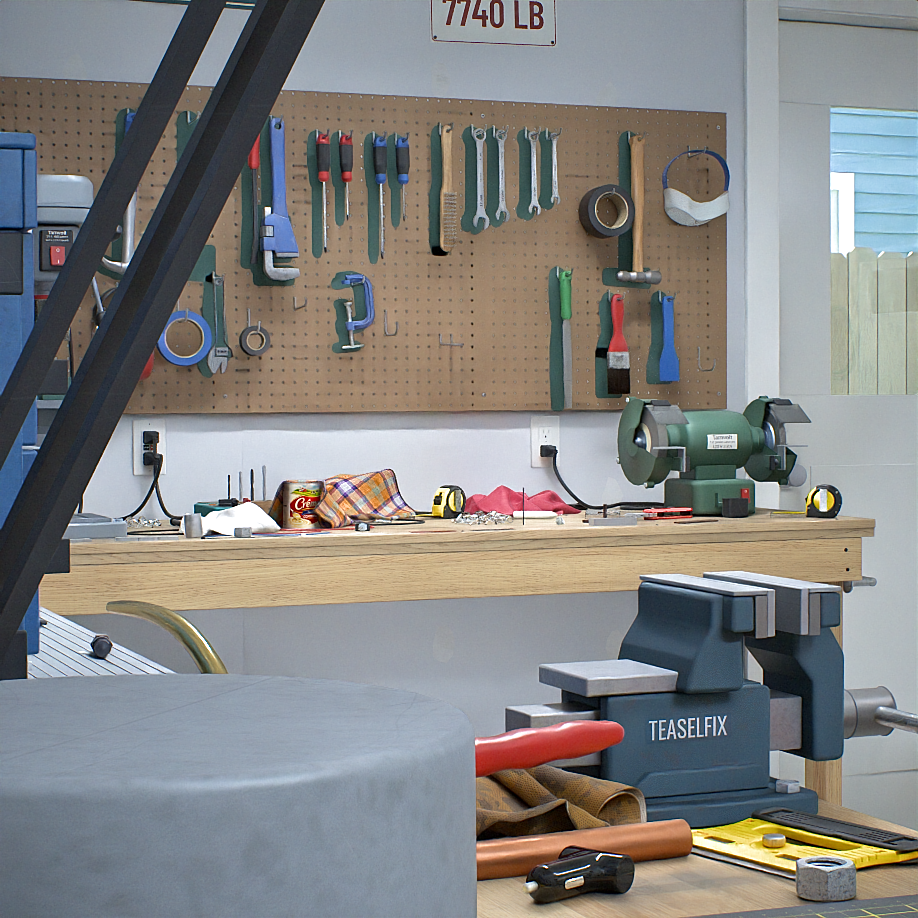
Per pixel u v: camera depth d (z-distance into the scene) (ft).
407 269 14.911
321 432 14.791
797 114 16.522
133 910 0.540
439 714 0.649
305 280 14.631
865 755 16.906
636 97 15.640
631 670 4.307
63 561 5.082
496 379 15.191
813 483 16.652
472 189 15.079
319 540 12.598
